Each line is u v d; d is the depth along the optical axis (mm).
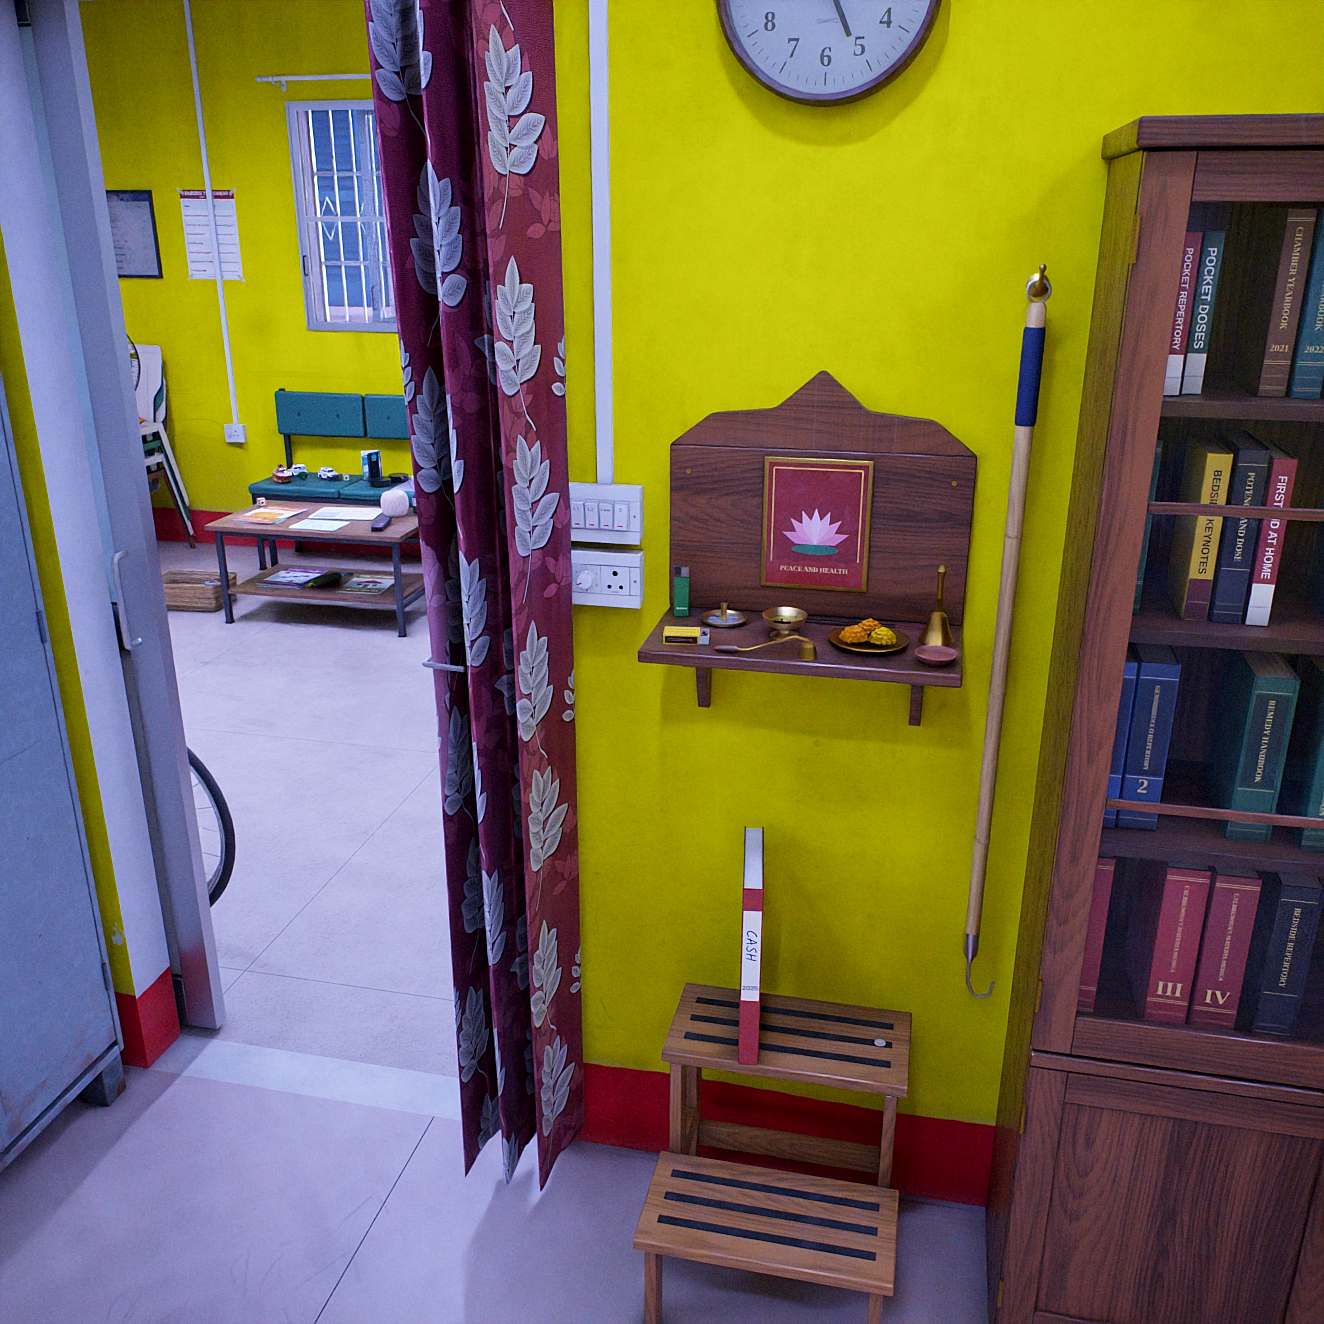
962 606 1860
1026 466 1741
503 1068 2109
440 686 1878
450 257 1667
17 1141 2231
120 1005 2559
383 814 3699
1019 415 1718
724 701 2017
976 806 1980
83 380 2254
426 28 1561
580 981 2198
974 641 1889
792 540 1879
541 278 1742
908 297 1741
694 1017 2091
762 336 1805
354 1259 2131
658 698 2042
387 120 1615
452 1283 2083
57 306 2161
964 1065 2150
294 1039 2696
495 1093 2272
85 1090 2490
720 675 2003
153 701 2445
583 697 2072
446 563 1860
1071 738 1552
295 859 3443
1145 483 1428
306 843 3530
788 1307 2038
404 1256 2137
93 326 2195
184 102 5901
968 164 1666
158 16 5789
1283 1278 1758
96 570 2317
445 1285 2080
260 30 5705
